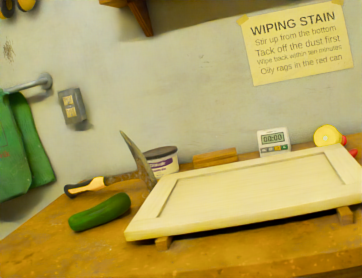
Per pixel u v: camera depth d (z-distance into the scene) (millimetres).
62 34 1332
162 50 1278
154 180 1056
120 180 1100
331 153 926
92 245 816
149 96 1317
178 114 1311
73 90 1315
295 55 1198
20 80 1399
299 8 1166
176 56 1273
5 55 1392
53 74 1368
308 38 1179
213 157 1180
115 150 1380
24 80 1396
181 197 893
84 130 1388
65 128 1401
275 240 664
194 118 1303
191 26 1244
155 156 1187
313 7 1157
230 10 1211
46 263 768
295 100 1229
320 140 1071
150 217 795
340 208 673
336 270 648
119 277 662
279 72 1218
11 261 807
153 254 718
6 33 1374
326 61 1183
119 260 722
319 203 682
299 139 1250
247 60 1233
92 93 1354
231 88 1260
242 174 955
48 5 1321
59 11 1318
